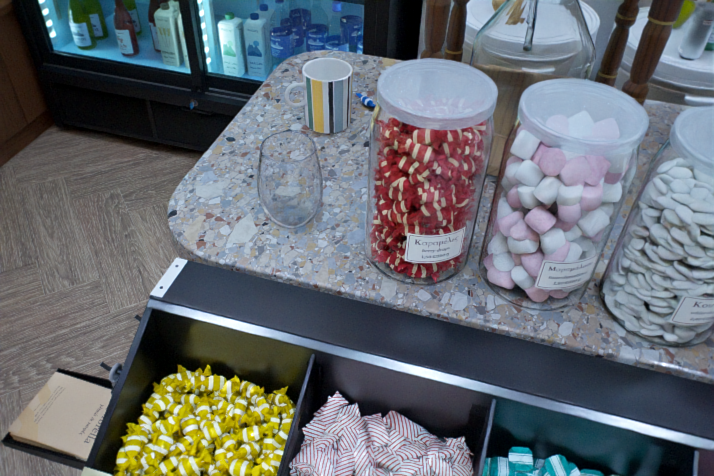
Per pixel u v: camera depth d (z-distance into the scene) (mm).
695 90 1610
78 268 2096
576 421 672
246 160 968
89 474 699
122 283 2051
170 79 2334
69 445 983
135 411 774
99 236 2215
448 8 819
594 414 665
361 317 750
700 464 660
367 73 1189
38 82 2559
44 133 2685
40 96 2587
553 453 723
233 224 856
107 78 2391
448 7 818
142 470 726
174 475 704
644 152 1017
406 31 2275
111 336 1889
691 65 1592
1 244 2171
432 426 758
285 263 803
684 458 661
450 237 720
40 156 2561
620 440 672
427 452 724
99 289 2029
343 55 1241
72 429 1005
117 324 1924
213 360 801
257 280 791
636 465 693
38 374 1782
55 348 1850
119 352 1848
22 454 1601
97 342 1871
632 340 726
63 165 2520
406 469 709
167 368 836
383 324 743
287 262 805
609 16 1962
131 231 2240
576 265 691
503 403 687
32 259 2121
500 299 768
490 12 1806
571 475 707
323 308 759
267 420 760
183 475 702
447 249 732
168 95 2333
